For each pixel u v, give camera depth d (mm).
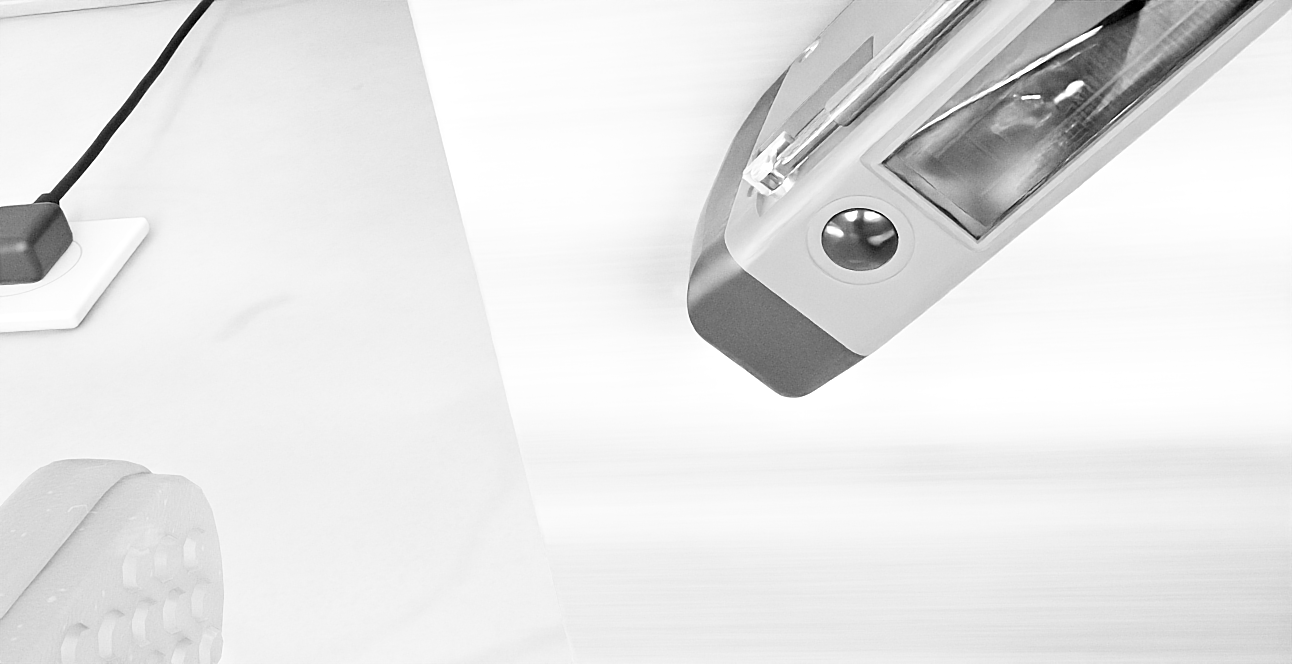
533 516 532
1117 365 287
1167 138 261
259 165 801
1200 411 290
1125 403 291
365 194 754
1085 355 287
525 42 269
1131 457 298
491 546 523
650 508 323
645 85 270
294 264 708
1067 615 322
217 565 115
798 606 332
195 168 811
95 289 702
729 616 336
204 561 110
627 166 279
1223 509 301
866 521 316
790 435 307
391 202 743
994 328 286
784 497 316
